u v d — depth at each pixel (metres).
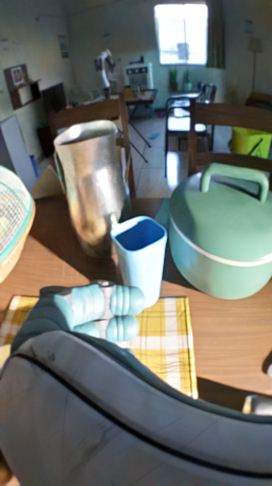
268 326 0.252
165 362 0.245
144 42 3.151
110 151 0.278
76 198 0.308
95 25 2.991
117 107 0.848
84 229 0.333
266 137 1.715
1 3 1.357
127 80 3.401
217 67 3.194
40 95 2.520
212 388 0.216
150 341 0.267
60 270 0.375
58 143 0.297
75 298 0.083
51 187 0.820
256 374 0.214
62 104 3.100
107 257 0.377
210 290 0.266
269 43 2.535
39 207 0.539
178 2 2.511
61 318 0.061
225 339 0.254
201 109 0.634
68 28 3.032
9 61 1.897
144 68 3.205
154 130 3.215
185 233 0.252
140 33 3.040
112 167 0.303
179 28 2.925
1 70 1.786
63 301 0.073
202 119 0.652
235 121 0.634
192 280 0.281
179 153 2.476
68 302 0.077
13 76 2.039
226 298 0.267
